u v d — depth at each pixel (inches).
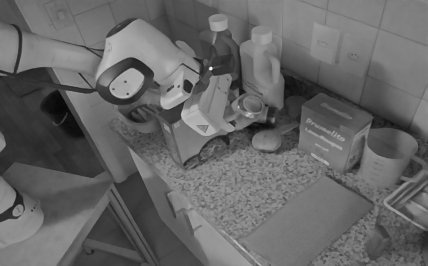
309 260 34.06
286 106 49.32
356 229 36.01
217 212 39.00
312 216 37.08
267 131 43.04
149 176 56.42
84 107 68.63
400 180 39.39
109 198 49.34
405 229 35.49
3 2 111.62
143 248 62.17
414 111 38.56
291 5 43.11
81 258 74.35
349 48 39.81
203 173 42.85
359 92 42.86
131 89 28.89
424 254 33.24
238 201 39.68
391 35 35.53
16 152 97.81
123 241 76.05
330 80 45.33
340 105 37.77
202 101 30.09
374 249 32.30
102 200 47.71
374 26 36.40
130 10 63.13
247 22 51.25
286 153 43.64
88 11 59.01
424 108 37.43
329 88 46.28
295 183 40.53
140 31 27.68
